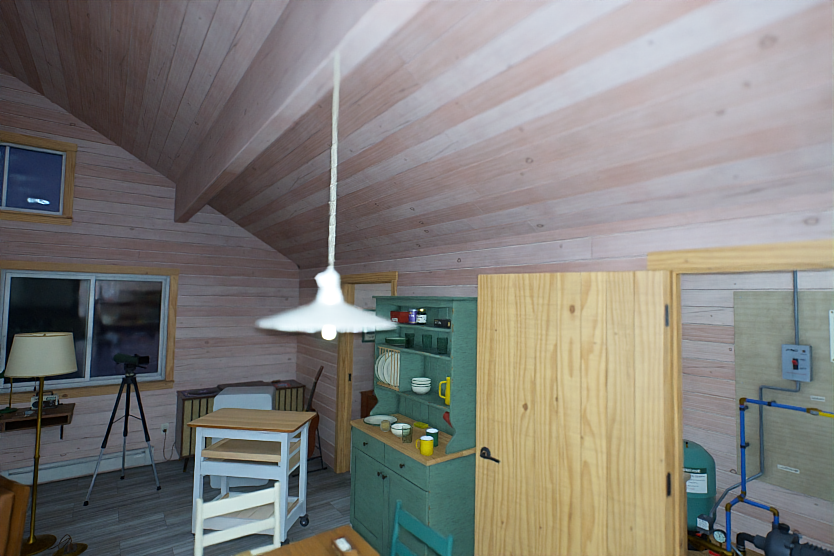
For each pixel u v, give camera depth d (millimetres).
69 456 4167
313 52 1530
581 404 2043
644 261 1987
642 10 1242
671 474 1855
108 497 3805
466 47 1607
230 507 1995
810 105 1269
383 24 1242
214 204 4832
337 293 1313
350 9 1296
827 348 2419
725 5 1145
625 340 1929
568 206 2161
